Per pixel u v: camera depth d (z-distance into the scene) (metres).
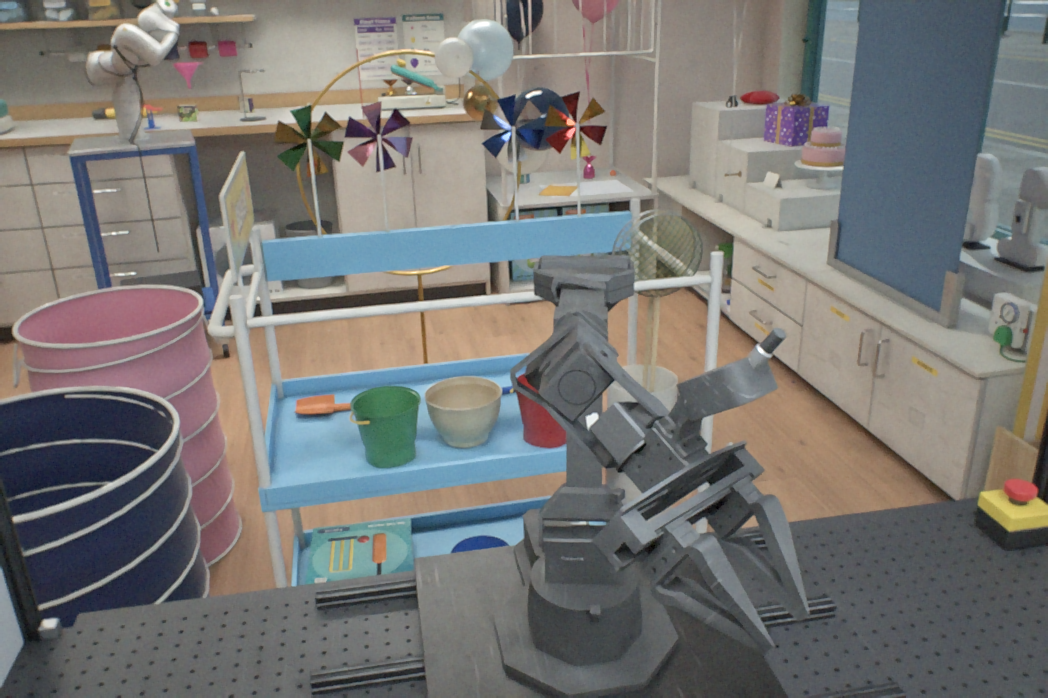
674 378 1.891
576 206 4.395
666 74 4.818
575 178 4.678
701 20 4.752
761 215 3.841
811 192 3.752
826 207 3.719
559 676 0.962
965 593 1.127
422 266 2.024
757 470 0.622
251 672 1.029
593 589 0.984
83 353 2.071
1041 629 1.062
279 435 1.895
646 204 4.397
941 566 1.180
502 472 1.716
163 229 3.965
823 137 3.728
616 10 4.637
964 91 2.485
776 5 4.693
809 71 4.714
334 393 2.086
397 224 4.185
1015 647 1.035
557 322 0.720
